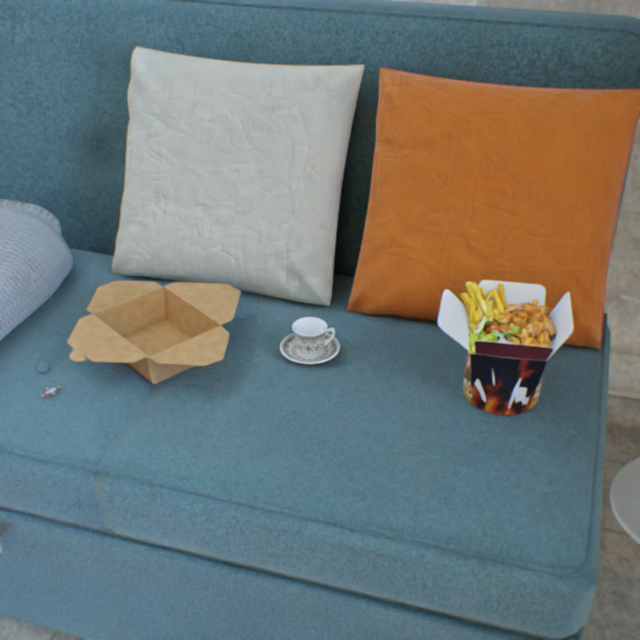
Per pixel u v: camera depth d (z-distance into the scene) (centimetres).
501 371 115.5
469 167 129.4
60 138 164.9
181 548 115.0
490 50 135.5
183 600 120.7
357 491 107.3
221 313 130.8
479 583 100.5
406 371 128.3
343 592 110.8
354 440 115.2
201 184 142.1
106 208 168.7
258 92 137.8
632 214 160.8
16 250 137.4
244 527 107.6
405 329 137.7
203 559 115.5
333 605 111.6
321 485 108.2
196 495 108.8
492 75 137.0
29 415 119.7
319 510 105.2
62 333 137.0
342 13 140.6
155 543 116.0
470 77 138.4
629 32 129.5
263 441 115.2
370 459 112.0
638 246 163.9
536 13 135.5
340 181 141.5
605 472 172.2
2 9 157.2
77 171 167.1
